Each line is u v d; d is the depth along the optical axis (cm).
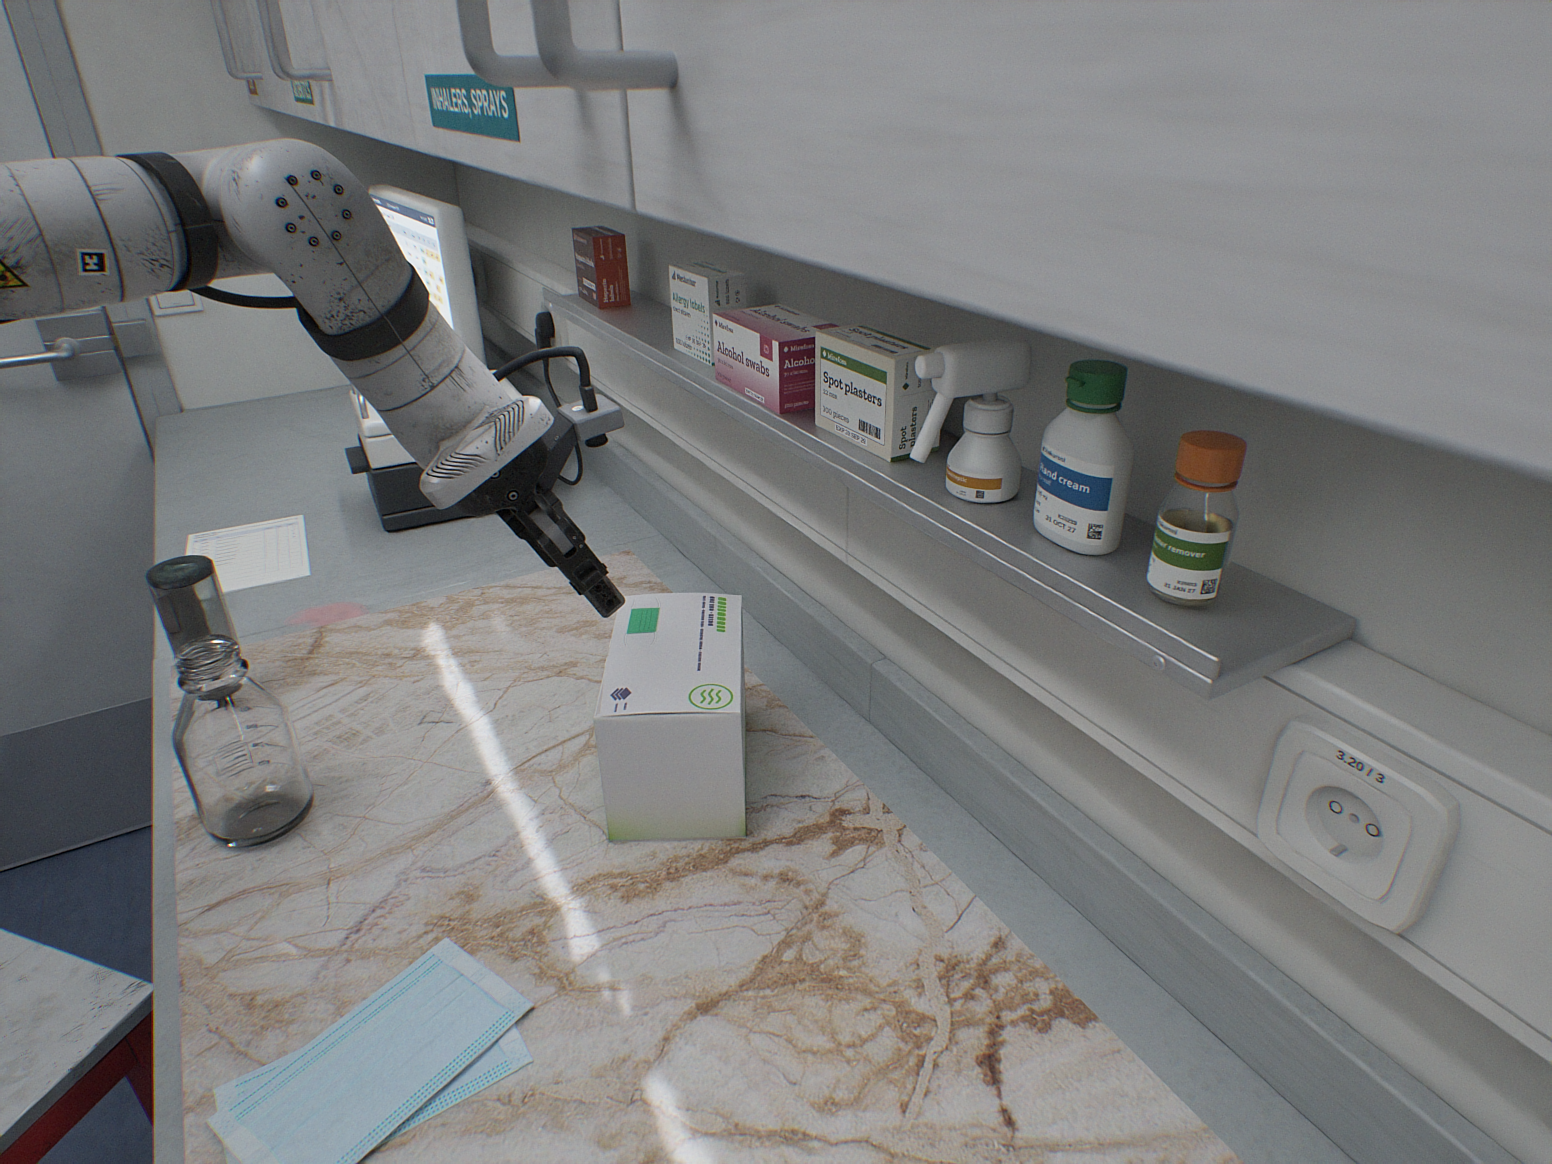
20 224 43.7
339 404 186.2
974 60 17.5
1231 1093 59.8
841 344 71.0
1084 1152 56.5
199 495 147.0
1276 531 52.7
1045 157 16.6
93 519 183.1
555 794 85.2
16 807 196.6
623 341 100.4
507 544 130.3
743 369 83.0
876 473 64.9
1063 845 72.2
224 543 131.1
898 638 89.6
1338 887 47.3
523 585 119.7
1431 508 45.3
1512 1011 42.4
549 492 68.3
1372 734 45.0
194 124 168.0
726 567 115.3
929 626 84.6
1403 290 12.1
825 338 72.6
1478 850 42.0
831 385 73.5
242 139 172.3
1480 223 11.2
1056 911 72.9
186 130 167.8
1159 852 66.7
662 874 76.6
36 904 193.1
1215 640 47.8
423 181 189.7
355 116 76.6
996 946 69.9
